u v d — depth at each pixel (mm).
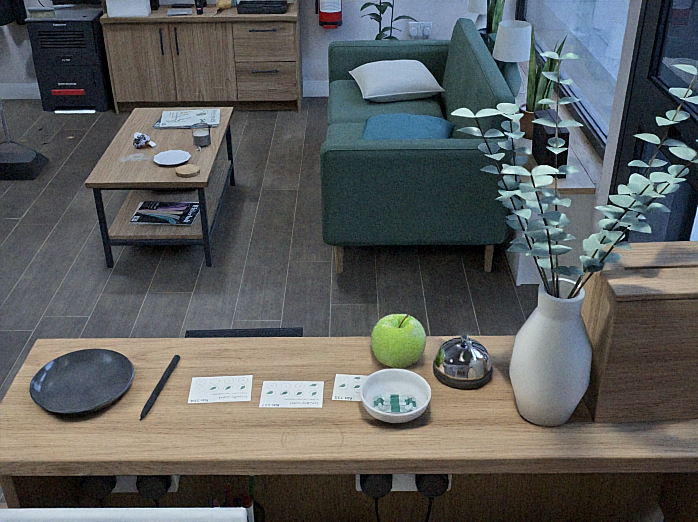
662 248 1044
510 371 1042
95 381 1130
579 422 1052
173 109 4045
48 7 4955
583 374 997
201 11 4922
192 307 3245
